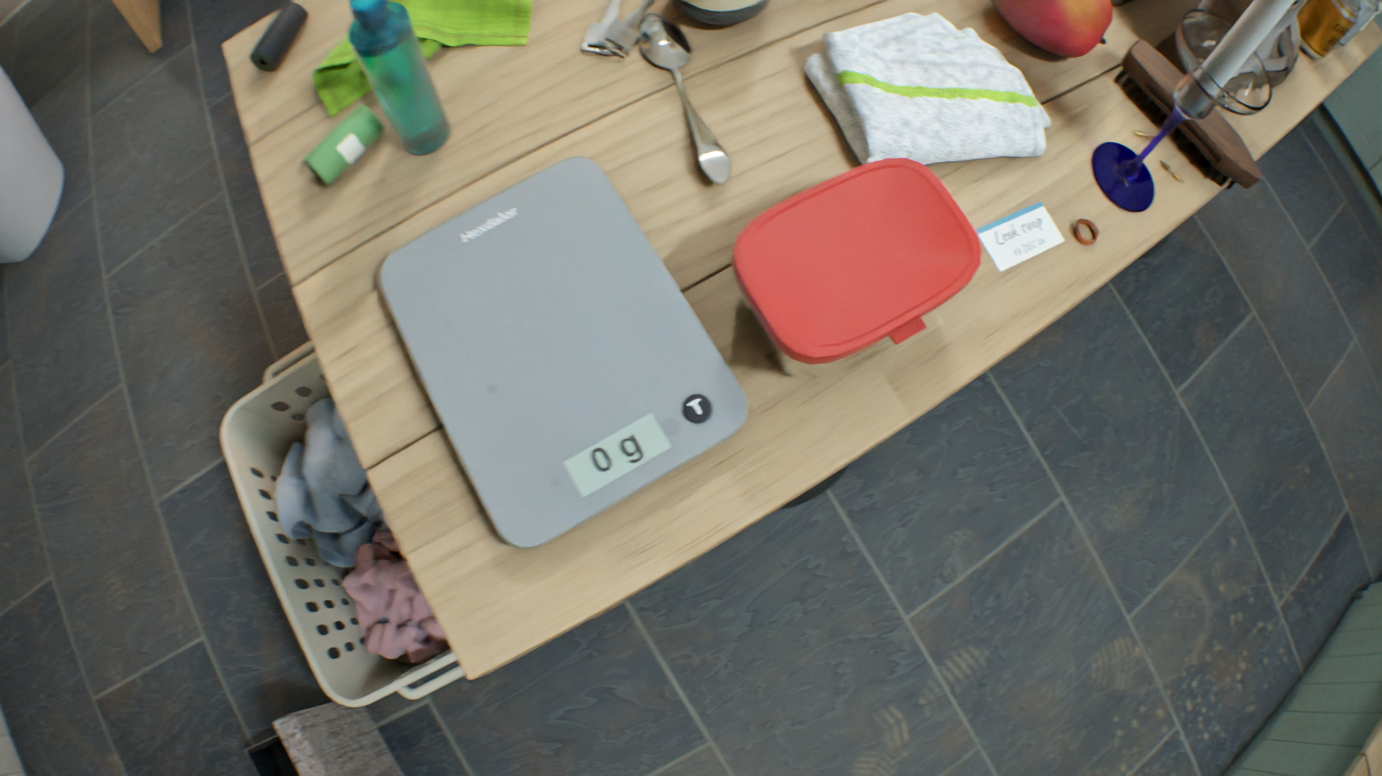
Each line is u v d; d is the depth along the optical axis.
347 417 0.476
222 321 1.433
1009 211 0.526
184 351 1.413
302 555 1.149
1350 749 0.801
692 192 0.525
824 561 1.308
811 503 1.339
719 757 1.205
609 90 0.551
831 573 1.302
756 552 1.313
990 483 1.349
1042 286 0.508
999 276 0.510
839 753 1.204
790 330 0.422
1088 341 1.434
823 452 0.473
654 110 0.546
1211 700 1.198
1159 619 1.259
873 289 0.430
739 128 0.542
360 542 1.220
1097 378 1.411
